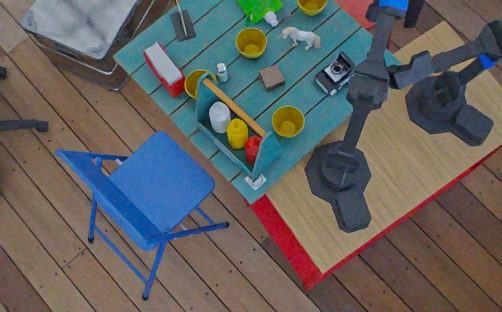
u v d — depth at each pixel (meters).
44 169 2.677
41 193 2.645
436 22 2.871
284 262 2.549
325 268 1.864
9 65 2.827
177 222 2.129
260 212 2.459
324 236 1.893
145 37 2.033
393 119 2.004
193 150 2.696
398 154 1.968
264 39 1.963
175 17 2.050
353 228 1.883
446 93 1.877
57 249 2.573
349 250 1.880
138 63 2.005
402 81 1.654
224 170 1.896
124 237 2.585
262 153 1.700
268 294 2.511
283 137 1.925
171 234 1.971
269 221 2.448
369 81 1.588
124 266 2.550
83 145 2.708
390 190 1.934
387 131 1.992
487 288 2.508
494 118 2.002
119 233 2.591
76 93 2.782
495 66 2.802
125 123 2.736
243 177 1.889
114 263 2.554
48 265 2.553
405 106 2.017
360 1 2.395
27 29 2.487
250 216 2.607
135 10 2.541
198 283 2.527
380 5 1.611
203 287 2.522
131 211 1.877
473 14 2.882
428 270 2.533
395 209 1.916
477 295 2.500
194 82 1.956
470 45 1.626
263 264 2.547
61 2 2.523
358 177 1.938
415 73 1.644
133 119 2.741
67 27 2.488
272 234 2.451
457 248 2.558
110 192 1.879
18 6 2.919
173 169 2.184
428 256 2.550
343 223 1.878
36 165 2.683
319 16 2.050
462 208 2.608
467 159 1.961
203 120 1.906
